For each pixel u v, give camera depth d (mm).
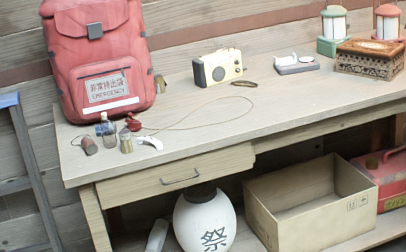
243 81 1684
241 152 1442
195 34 1867
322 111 1458
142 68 1539
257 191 1989
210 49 1912
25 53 1704
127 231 2121
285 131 1488
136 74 1498
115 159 1358
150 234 1969
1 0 1607
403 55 1621
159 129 1480
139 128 1474
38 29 1686
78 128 1569
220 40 1911
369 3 2041
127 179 1364
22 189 1780
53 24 1414
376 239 1840
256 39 1954
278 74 1755
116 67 1474
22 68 1718
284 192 2040
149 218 2128
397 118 2230
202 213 1716
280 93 1607
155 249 1887
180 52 1880
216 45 1914
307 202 2106
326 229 1795
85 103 1493
